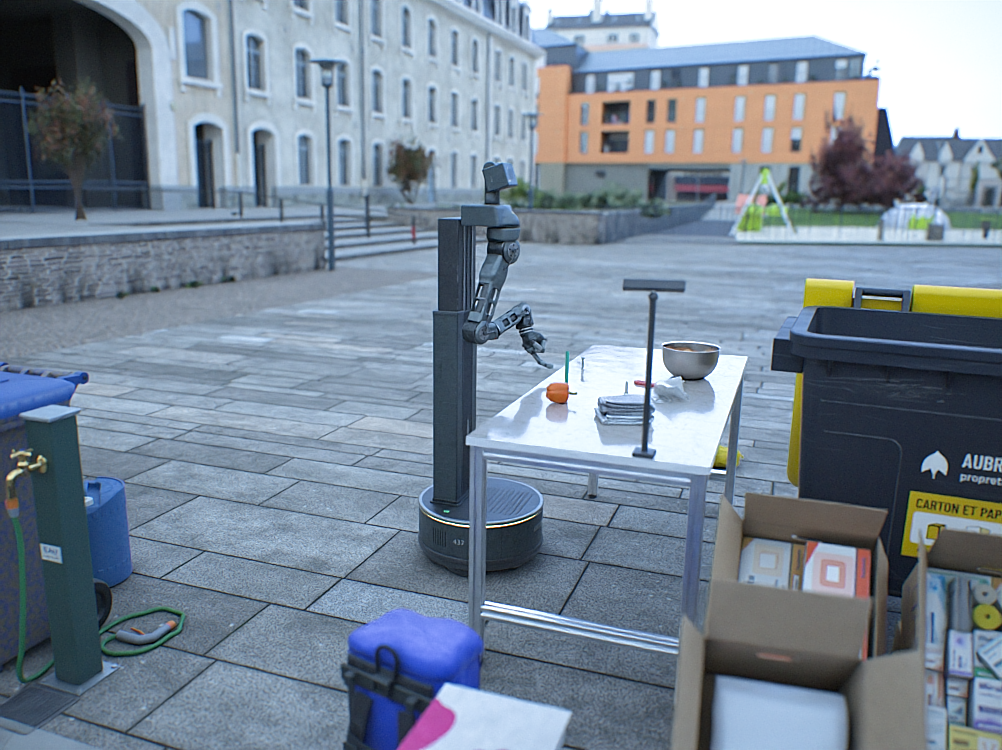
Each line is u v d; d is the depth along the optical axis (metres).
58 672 2.534
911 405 2.463
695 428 2.633
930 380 2.424
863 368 2.492
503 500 3.442
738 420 3.828
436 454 3.363
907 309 3.053
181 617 2.913
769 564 2.373
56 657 2.522
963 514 2.481
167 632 2.822
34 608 2.636
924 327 3.018
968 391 2.390
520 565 3.334
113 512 3.100
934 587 2.159
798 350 2.547
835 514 2.173
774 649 1.628
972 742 1.946
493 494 3.507
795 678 1.788
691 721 1.529
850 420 2.547
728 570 2.215
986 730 1.947
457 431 3.317
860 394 2.515
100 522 3.062
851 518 2.168
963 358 2.332
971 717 1.990
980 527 2.470
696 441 2.496
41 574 2.642
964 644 2.046
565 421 2.687
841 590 2.194
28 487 2.542
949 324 2.983
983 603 2.089
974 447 2.422
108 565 3.111
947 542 2.054
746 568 2.383
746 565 2.387
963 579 2.100
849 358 2.461
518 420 2.689
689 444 2.465
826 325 3.149
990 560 2.089
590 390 3.108
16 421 2.427
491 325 3.193
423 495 3.485
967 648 2.040
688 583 2.366
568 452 2.398
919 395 2.447
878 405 2.502
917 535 2.552
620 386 3.180
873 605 2.189
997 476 2.416
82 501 2.465
